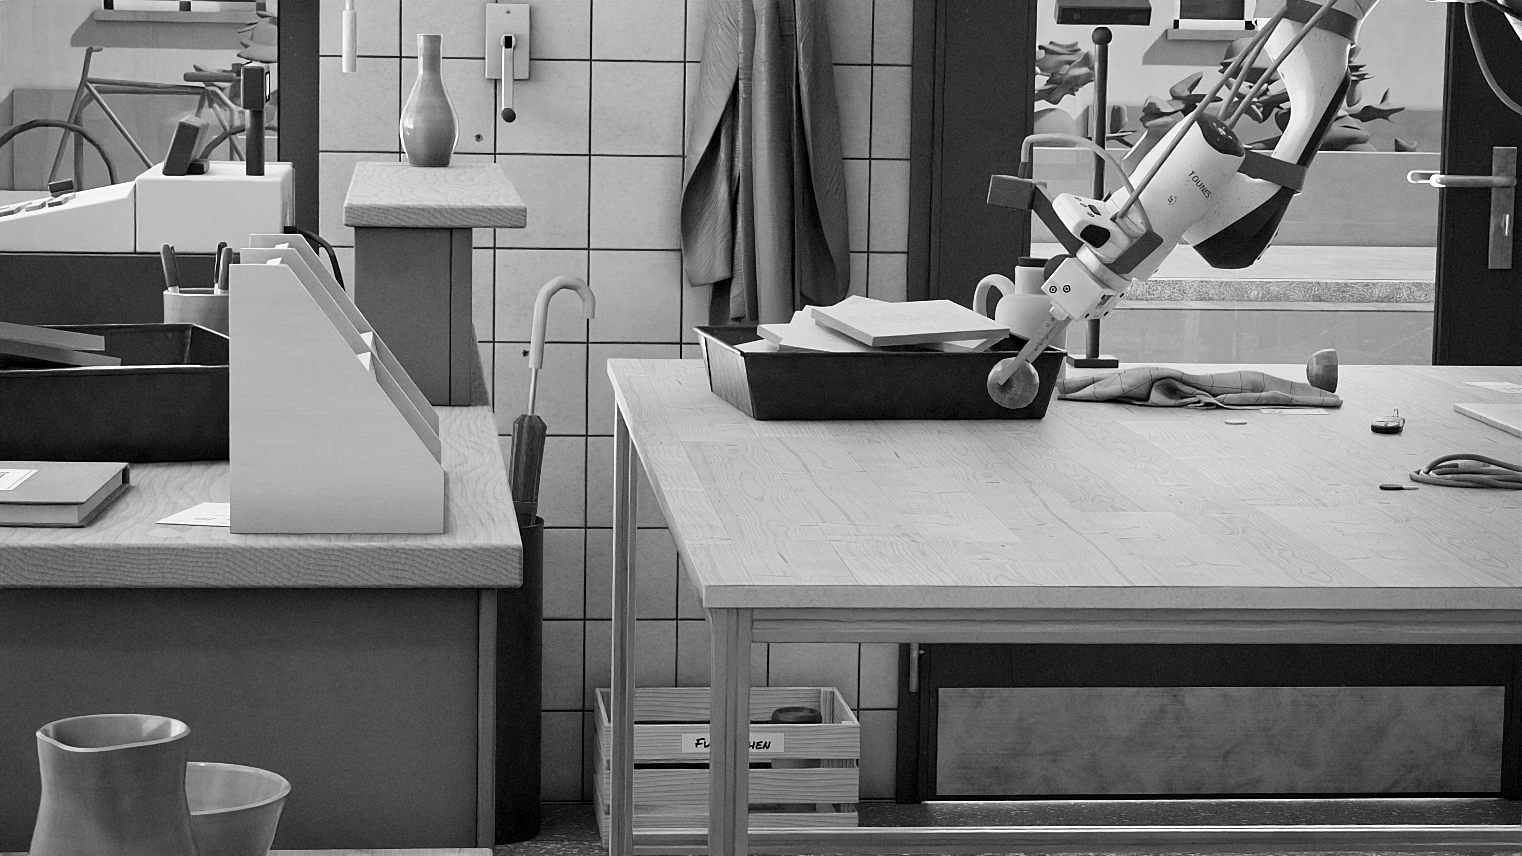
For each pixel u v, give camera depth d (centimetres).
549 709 560.0
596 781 553.7
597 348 553.6
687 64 549.6
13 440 271.6
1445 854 539.8
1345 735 571.7
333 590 239.2
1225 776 570.3
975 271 556.0
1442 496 332.2
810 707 561.7
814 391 383.6
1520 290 566.1
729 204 544.4
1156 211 359.5
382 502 241.3
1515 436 382.0
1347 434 381.1
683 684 561.9
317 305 239.1
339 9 542.7
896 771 566.7
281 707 239.8
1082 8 444.2
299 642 239.4
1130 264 360.7
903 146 554.9
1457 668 572.9
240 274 238.3
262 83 353.2
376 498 241.2
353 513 241.2
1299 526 310.6
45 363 294.4
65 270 351.8
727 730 276.3
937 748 564.5
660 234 552.4
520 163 548.7
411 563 237.5
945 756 564.8
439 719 241.1
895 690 565.8
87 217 352.0
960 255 555.4
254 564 236.4
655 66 549.1
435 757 241.4
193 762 228.2
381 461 240.9
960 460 352.6
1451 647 572.3
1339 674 570.8
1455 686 573.2
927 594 274.7
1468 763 574.5
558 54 547.2
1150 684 567.6
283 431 239.9
